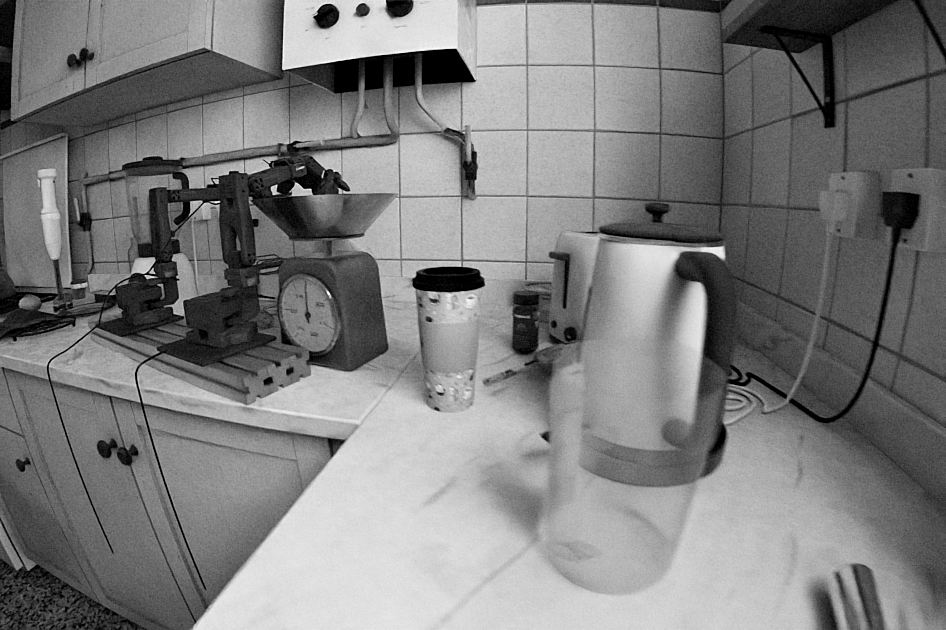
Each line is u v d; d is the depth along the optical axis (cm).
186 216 85.7
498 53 91.1
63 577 86.3
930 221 28.8
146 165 78.6
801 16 40.3
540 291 87.5
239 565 64.8
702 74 84.4
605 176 93.9
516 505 34.0
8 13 84.6
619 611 23.0
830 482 32.3
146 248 84.3
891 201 32.0
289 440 54.1
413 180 101.2
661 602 23.2
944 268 29.5
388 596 24.6
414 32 71.0
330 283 59.3
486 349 72.4
